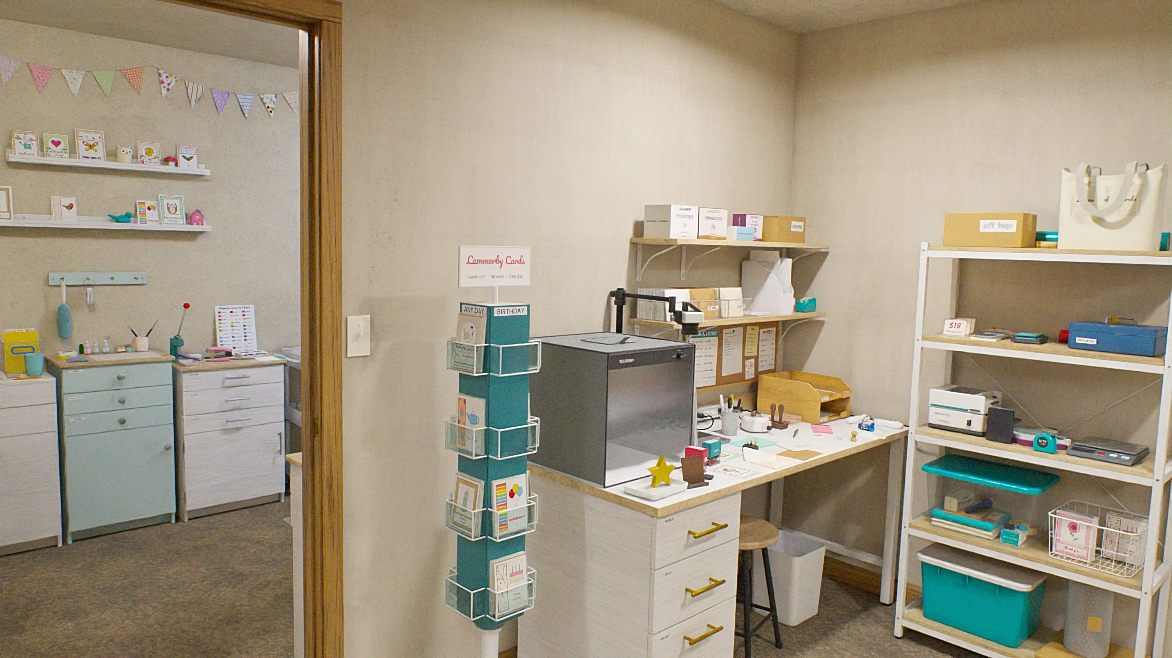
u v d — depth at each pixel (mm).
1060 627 2951
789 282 3362
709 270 3318
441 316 2432
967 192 3123
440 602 2522
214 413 4142
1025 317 2993
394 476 2367
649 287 3071
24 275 3822
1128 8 2707
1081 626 2754
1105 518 2830
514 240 2599
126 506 3905
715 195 3302
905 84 3279
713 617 2452
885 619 3227
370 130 2216
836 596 3433
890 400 3391
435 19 2326
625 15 2855
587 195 2805
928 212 3237
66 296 3951
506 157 2548
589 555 2425
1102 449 2631
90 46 3925
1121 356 2491
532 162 2622
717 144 3282
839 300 3540
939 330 3228
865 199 3429
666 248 3119
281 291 4703
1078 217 2608
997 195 3044
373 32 2196
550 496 2543
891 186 3344
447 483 2501
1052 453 2657
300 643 2673
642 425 2769
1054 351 2628
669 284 3150
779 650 2958
